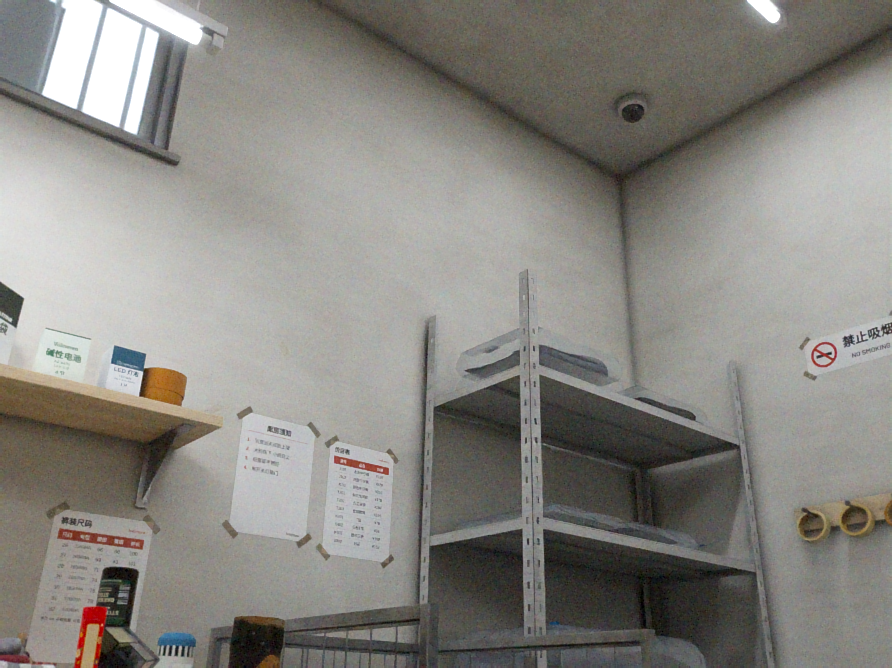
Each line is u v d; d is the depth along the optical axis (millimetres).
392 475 2322
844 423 2525
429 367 2500
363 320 2428
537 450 2076
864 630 2315
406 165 2750
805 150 2906
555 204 3230
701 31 2808
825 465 2534
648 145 3379
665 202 3347
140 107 2246
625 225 3485
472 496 2491
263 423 2111
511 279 2919
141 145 2110
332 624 1462
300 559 2062
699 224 3180
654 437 2730
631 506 2962
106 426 1787
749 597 2602
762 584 2540
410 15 2773
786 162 2953
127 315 1966
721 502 2772
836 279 2678
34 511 1707
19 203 1882
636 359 3232
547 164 3279
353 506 2208
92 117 2135
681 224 3249
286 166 2419
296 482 2120
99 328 1913
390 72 2842
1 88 1921
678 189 3313
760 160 3043
